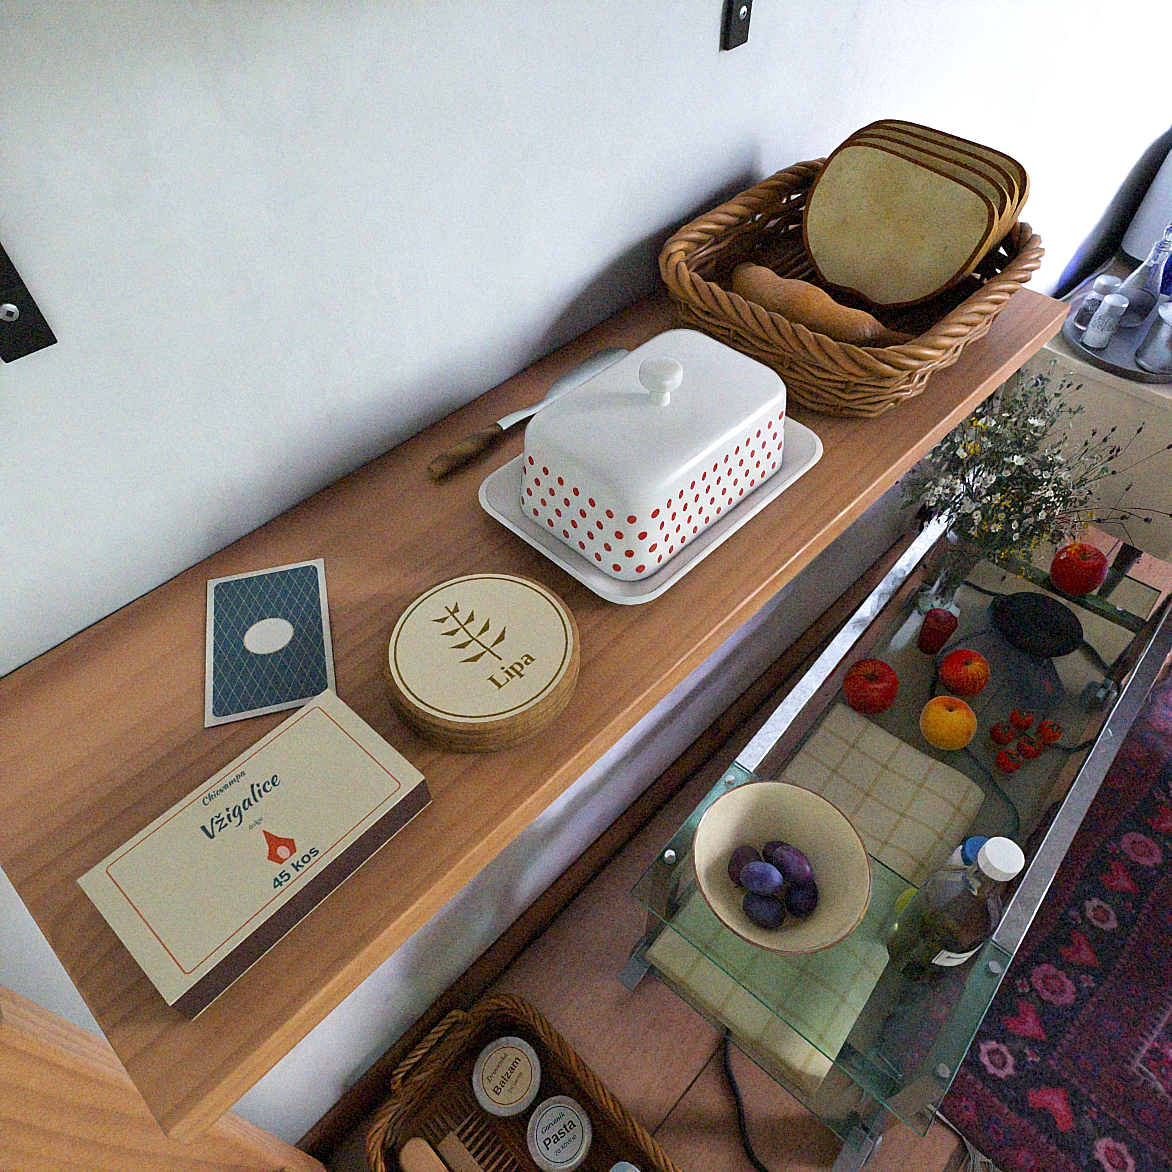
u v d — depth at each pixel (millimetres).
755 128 607
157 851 330
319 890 333
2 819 363
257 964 325
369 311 448
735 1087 1109
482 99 430
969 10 739
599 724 390
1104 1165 1062
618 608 433
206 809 341
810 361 495
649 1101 1106
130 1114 562
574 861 1231
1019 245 558
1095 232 1448
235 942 309
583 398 444
